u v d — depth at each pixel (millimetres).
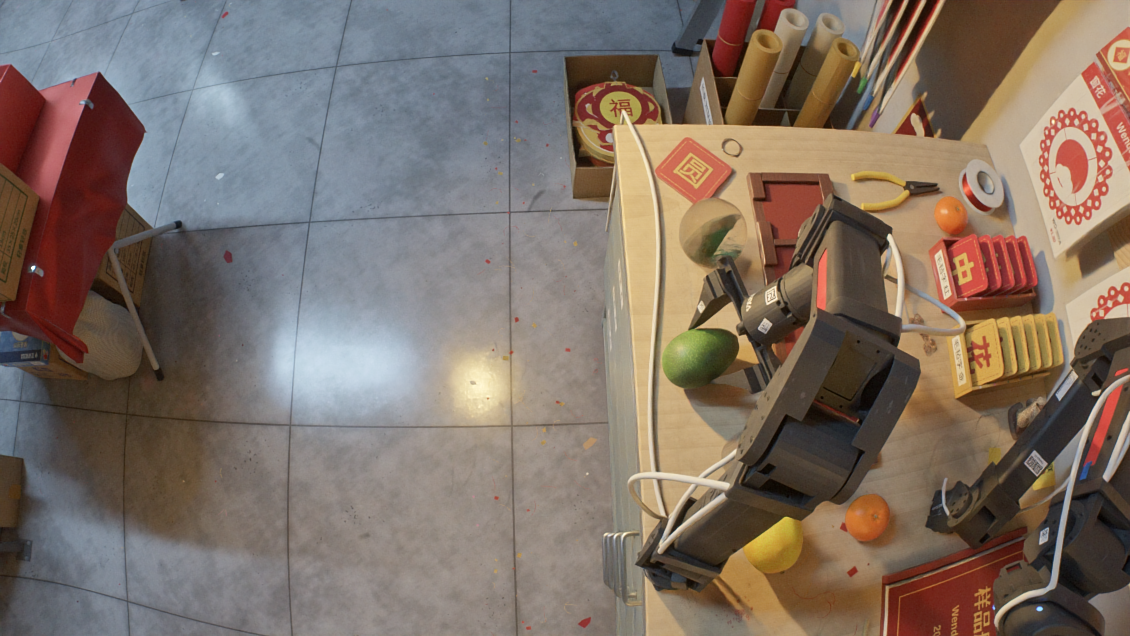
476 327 1730
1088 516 370
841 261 472
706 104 1626
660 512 734
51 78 2177
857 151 925
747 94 1380
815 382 383
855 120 1528
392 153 1933
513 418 1642
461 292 1767
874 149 927
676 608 696
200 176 1923
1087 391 503
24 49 2278
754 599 696
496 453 1609
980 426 761
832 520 728
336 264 1800
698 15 1883
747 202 890
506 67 2049
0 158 1036
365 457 1603
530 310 1747
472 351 1706
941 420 769
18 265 985
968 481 733
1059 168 649
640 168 910
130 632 1372
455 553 1516
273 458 1598
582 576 1494
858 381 395
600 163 1884
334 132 1967
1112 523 378
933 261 847
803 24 1300
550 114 1977
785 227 866
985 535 596
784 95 1649
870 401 405
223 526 1522
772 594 697
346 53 2091
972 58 937
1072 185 623
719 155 919
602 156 1804
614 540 918
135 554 1469
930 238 871
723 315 830
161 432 1613
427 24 2130
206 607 1429
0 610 1369
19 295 978
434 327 1731
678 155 912
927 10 837
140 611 1402
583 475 1587
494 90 2015
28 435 1583
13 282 967
